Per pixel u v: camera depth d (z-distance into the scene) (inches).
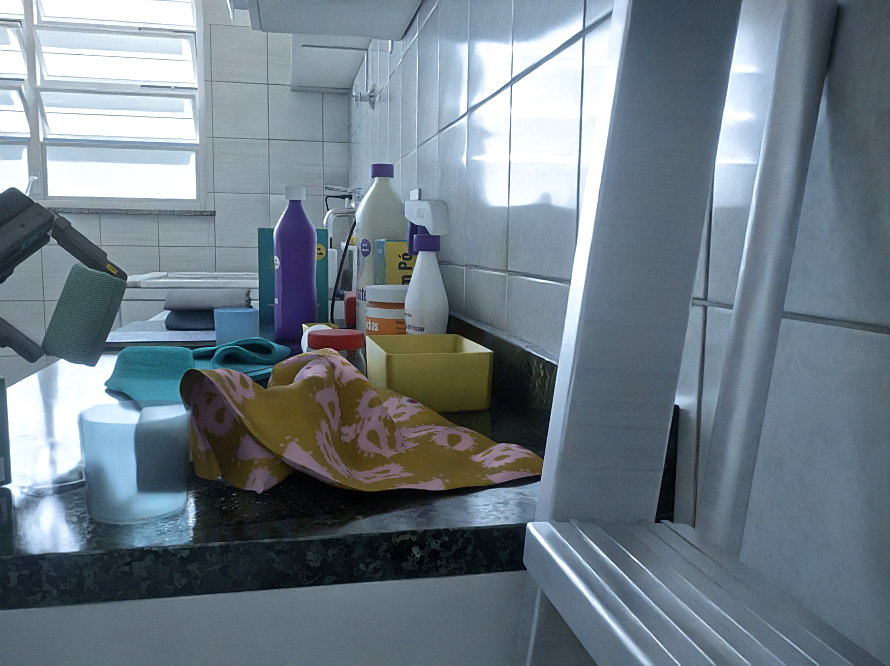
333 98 113.69
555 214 26.81
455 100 42.34
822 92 13.41
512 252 31.95
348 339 29.25
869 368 12.41
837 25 13.03
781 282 13.25
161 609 16.52
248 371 36.21
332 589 17.24
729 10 13.71
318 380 21.73
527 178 29.87
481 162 36.86
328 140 114.28
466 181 40.14
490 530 17.83
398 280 43.28
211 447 21.07
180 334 48.64
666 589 11.57
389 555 17.41
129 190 111.89
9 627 15.93
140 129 112.48
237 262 113.80
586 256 13.90
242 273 108.38
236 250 113.57
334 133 114.33
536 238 28.87
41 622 16.05
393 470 21.48
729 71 13.87
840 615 13.11
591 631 10.98
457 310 42.43
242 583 16.81
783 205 13.10
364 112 91.21
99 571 16.16
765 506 15.15
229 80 110.49
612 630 10.33
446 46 44.55
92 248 29.03
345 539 17.16
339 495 19.80
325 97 113.45
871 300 12.33
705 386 17.29
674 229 14.02
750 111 15.49
